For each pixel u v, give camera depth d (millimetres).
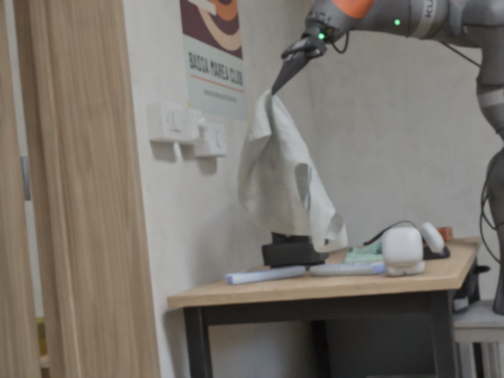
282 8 3160
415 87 3372
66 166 1821
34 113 1842
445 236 2628
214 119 2301
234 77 2508
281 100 3005
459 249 2289
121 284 1786
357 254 2281
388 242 1719
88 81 1802
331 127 3477
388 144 3408
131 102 1804
